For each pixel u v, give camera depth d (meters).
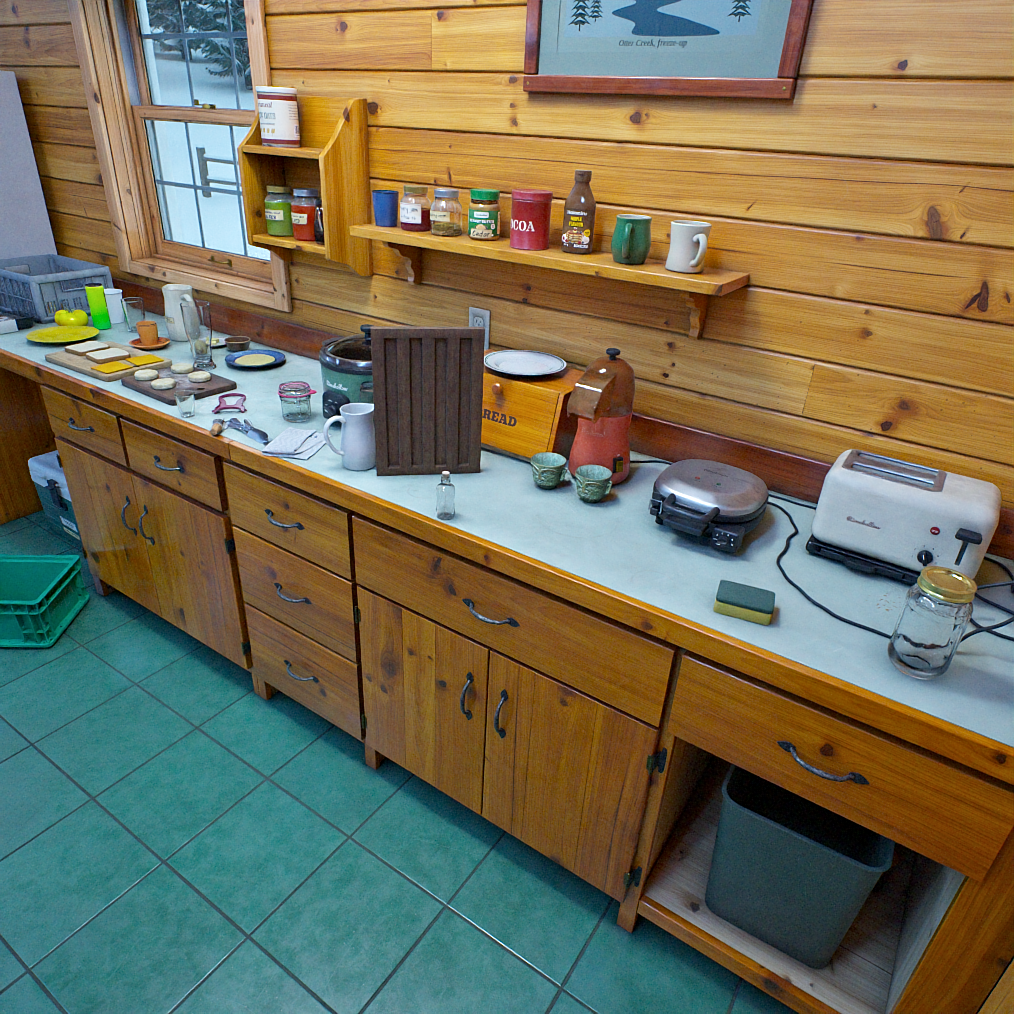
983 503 1.240
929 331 1.395
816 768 1.149
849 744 1.128
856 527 1.346
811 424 1.586
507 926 1.648
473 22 1.680
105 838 1.796
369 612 1.724
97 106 2.548
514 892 1.722
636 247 1.534
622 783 1.450
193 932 1.602
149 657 2.392
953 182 1.289
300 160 2.111
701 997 1.533
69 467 2.376
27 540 2.988
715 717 1.257
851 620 1.237
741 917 1.520
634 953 1.608
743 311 1.578
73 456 2.328
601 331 1.789
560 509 1.545
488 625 1.501
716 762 1.948
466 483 1.634
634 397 1.805
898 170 1.328
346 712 1.957
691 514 1.371
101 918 1.619
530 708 1.524
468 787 1.762
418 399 1.583
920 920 1.391
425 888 1.720
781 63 1.350
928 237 1.341
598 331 1.794
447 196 1.763
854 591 1.318
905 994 1.273
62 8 2.488
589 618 1.336
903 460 1.508
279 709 2.212
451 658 1.612
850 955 1.502
